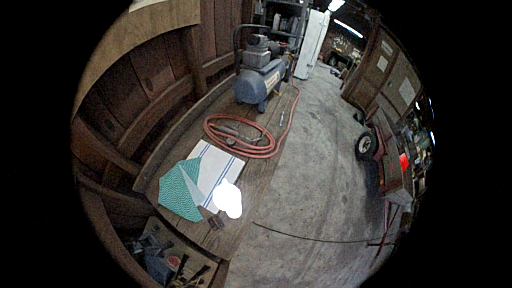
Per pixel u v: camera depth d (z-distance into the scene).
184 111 0.636
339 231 0.610
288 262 0.502
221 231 0.351
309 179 0.906
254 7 0.452
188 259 0.309
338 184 0.876
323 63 3.248
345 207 0.739
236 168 0.504
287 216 0.735
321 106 1.494
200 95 0.650
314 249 0.549
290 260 0.512
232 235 0.346
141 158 0.413
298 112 1.351
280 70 0.615
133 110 0.296
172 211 0.350
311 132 1.194
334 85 2.094
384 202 0.418
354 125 1.380
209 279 0.248
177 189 0.410
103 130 0.155
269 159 0.539
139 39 0.114
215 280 0.144
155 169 0.434
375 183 0.844
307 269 0.428
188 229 0.332
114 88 0.155
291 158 1.008
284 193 0.838
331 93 1.807
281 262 0.507
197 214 0.375
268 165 0.523
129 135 0.285
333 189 0.850
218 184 0.458
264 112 0.704
